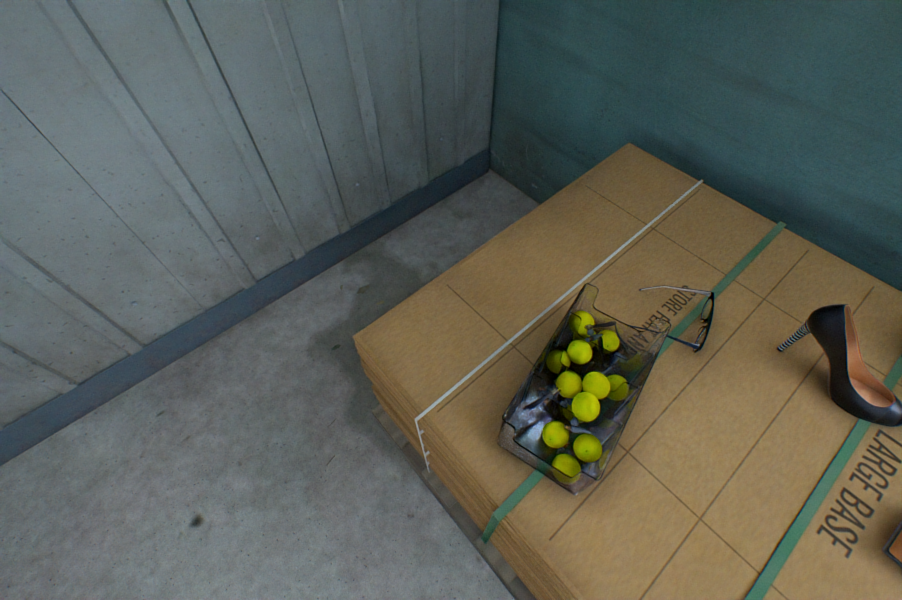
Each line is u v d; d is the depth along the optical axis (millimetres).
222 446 1298
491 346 865
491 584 1095
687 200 1085
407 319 903
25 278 1004
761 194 1125
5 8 733
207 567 1126
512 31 1453
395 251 1714
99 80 865
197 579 1112
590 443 677
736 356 844
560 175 1653
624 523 686
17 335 1080
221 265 1344
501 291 939
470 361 847
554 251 1000
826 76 898
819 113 941
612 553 663
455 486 958
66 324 1143
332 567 1121
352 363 1444
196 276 1310
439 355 855
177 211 1144
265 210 1321
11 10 738
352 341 1491
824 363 833
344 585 1099
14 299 1024
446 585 1095
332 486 1230
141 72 906
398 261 1685
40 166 896
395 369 840
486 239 1742
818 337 748
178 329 1382
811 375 820
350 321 1536
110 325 1219
